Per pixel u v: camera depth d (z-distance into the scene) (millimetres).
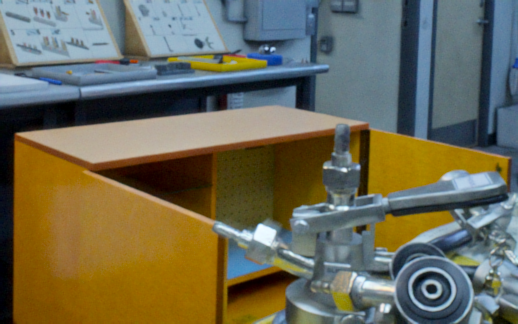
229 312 1969
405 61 4914
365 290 478
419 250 574
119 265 1460
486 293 587
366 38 5164
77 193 1621
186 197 2056
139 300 1409
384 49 5069
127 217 1434
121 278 1456
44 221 1746
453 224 847
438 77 5237
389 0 5031
